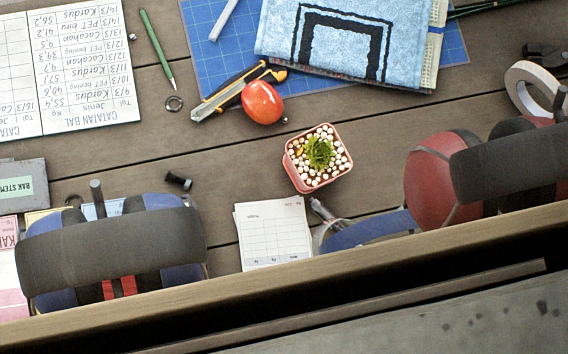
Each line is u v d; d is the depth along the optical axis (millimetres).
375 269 472
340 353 244
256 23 1505
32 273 552
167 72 1484
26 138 1469
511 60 1502
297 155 1398
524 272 1373
